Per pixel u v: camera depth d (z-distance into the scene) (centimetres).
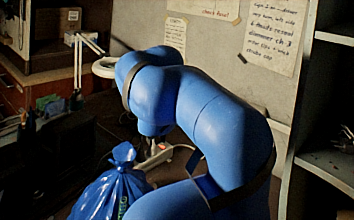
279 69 98.2
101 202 65.0
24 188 84.5
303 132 64.5
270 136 29.2
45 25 166.2
